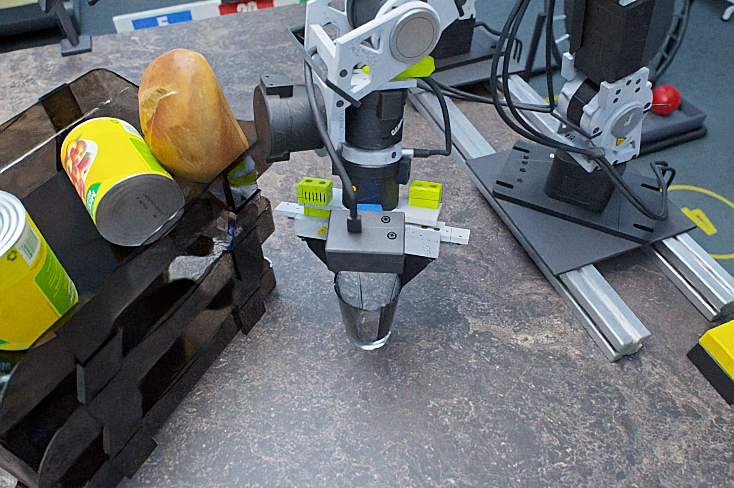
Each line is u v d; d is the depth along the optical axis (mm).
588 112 558
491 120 894
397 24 367
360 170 465
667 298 640
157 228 459
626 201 677
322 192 495
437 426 531
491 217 735
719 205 1971
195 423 532
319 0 407
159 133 414
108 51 1058
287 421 534
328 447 516
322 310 628
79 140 447
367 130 447
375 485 492
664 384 562
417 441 521
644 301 637
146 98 410
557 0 3216
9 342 376
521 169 719
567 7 1952
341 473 499
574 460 507
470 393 556
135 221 439
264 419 536
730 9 3007
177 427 529
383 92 428
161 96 404
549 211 670
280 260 681
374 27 365
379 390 558
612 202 676
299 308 629
